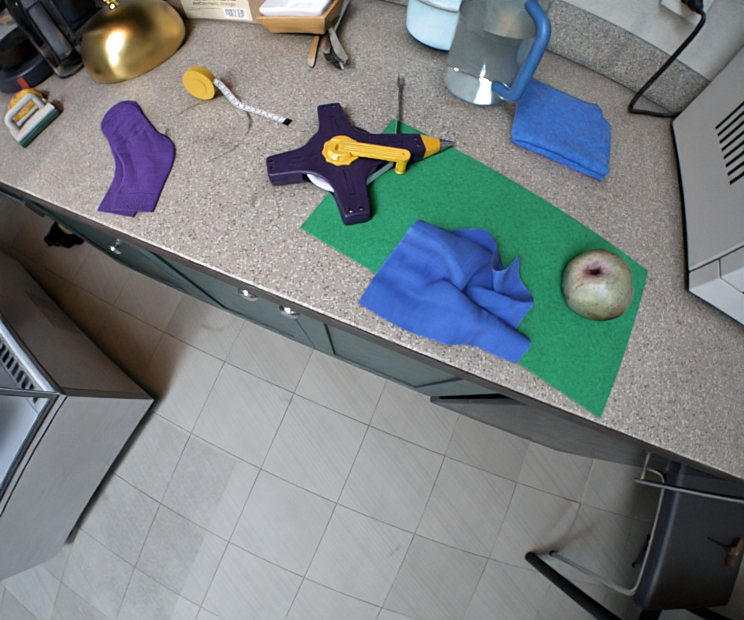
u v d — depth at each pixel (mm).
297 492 1086
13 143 415
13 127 383
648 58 367
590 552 987
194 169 377
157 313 1274
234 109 406
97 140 401
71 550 996
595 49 406
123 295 1299
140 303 1287
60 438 726
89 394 784
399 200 357
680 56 341
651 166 382
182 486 1087
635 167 380
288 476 1101
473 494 1074
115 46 388
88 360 974
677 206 363
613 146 390
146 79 436
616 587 660
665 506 639
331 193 356
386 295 325
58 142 406
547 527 1027
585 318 317
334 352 1003
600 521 1020
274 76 424
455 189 361
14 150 409
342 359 1059
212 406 1170
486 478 1088
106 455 969
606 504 1038
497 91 353
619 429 286
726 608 557
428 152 360
